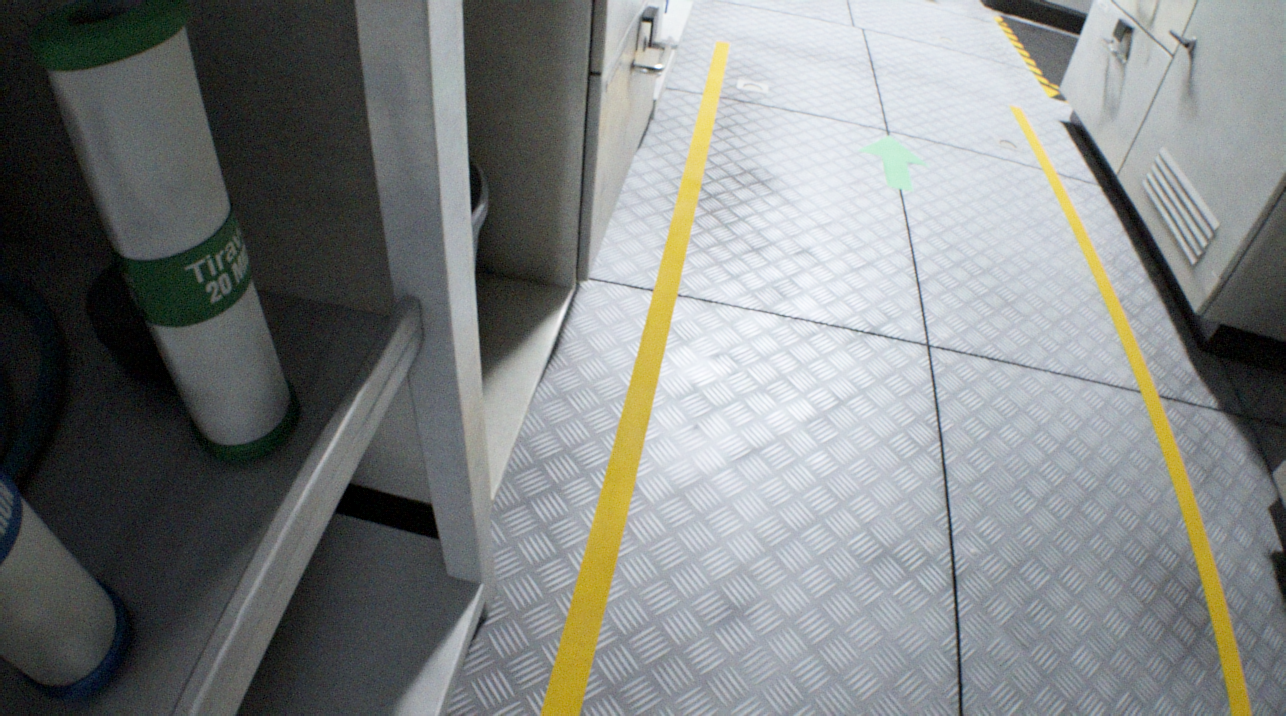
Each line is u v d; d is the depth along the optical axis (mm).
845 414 1061
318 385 435
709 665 783
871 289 1274
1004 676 774
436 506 649
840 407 1070
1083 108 1748
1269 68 977
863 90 1902
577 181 946
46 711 276
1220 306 1150
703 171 1510
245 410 370
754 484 964
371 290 595
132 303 404
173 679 299
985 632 816
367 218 542
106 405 410
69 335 449
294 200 543
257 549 333
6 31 470
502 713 730
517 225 1016
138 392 419
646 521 915
